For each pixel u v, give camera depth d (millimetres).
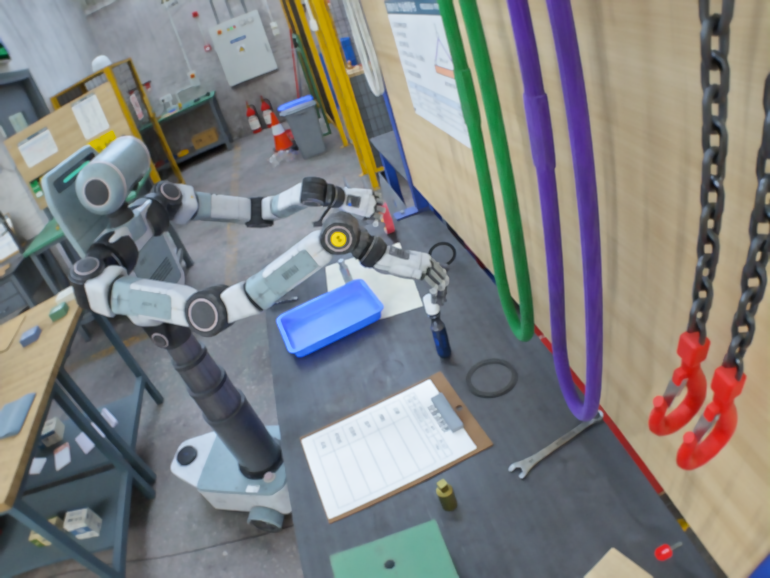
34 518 1165
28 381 1527
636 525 665
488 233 797
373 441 959
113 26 5389
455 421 932
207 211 1427
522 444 863
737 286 357
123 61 4329
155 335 1314
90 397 2734
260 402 2327
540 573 658
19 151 2893
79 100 2868
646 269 503
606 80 433
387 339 1197
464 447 891
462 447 892
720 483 454
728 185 327
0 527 1720
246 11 5772
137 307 993
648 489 706
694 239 399
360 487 880
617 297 593
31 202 3165
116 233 1099
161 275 1261
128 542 1798
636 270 525
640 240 495
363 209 1407
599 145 501
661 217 440
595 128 494
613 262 572
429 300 1010
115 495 1752
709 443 375
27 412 1358
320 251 919
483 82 573
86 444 2040
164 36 5697
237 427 1550
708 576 555
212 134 6227
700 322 343
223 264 3611
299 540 819
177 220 1389
